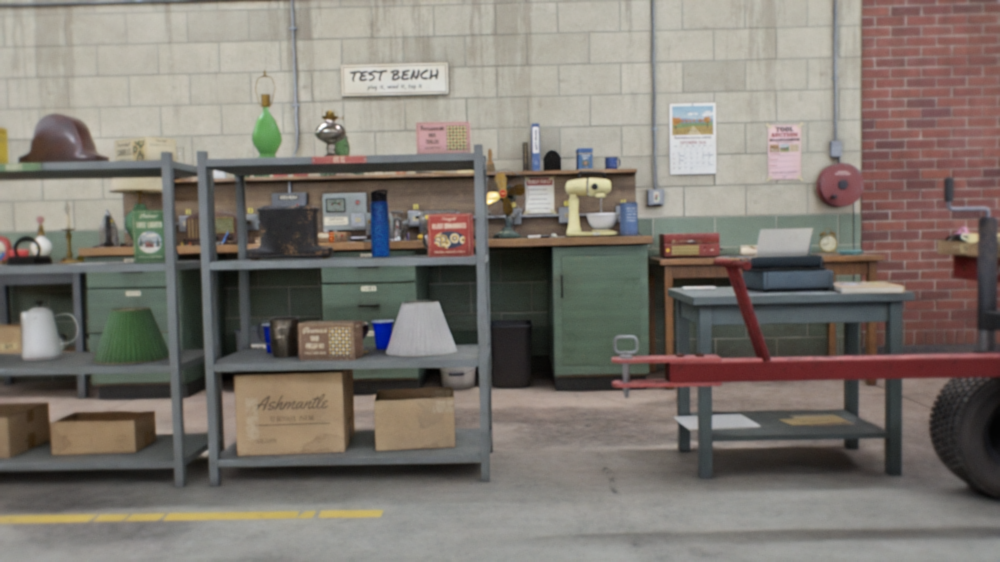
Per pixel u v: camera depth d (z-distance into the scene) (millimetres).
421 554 2343
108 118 5390
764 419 3242
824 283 3063
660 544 2380
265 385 3079
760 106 5324
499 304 5419
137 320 3141
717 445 3473
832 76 5308
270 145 3138
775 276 3055
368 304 4694
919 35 5387
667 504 2730
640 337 4678
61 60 5374
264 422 3086
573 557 2297
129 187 4750
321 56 5348
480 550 2364
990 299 2686
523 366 4867
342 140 3296
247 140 5385
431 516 2662
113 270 3006
